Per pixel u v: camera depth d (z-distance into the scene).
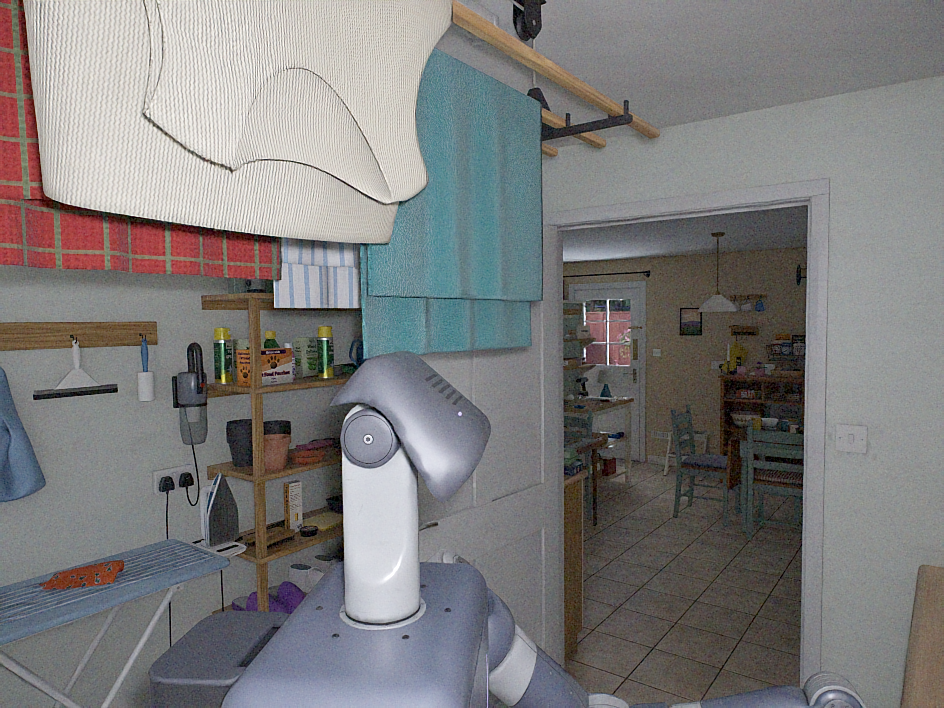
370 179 0.719
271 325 2.726
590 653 3.188
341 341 3.042
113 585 1.898
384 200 0.711
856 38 1.595
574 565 3.140
